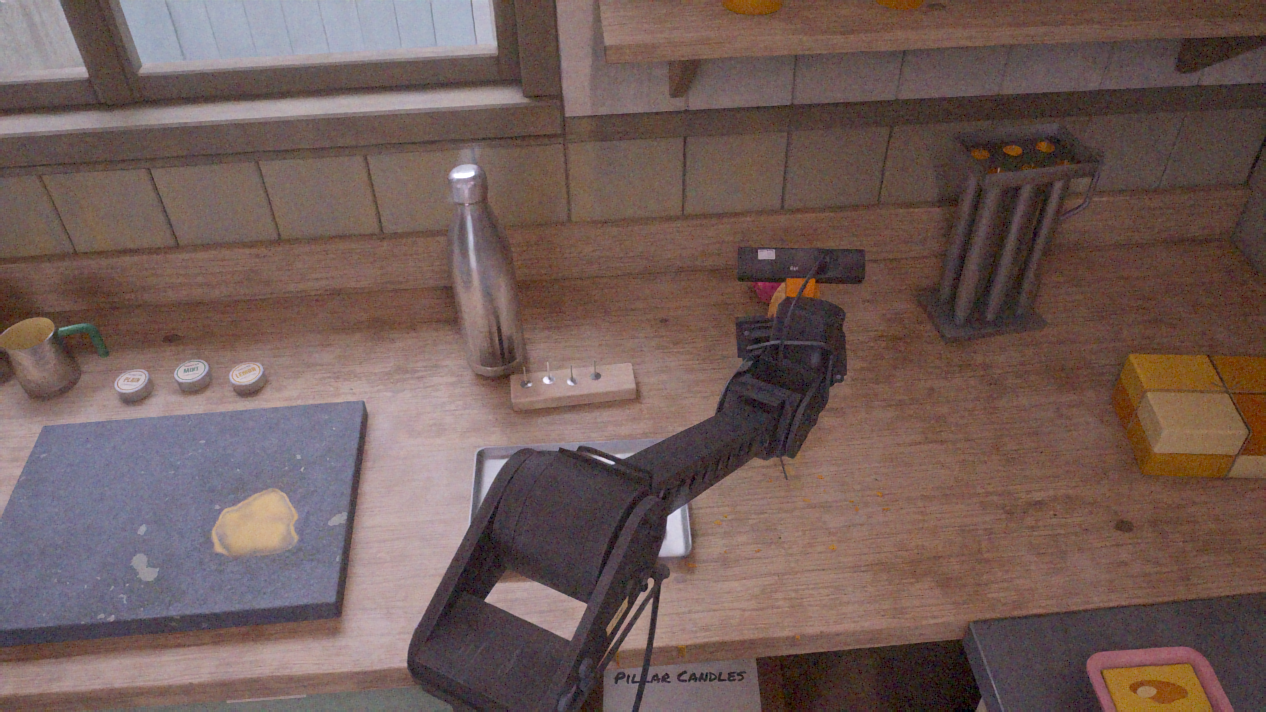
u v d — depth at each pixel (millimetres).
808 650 1047
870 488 1169
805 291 975
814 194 1440
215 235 1396
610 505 502
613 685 1652
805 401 873
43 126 1260
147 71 1284
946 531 1121
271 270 1417
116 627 1015
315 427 1213
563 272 1465
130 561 1065
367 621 1042
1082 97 1363
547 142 1338
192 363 1319
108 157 1280
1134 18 1066
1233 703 958
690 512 1146
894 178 1433
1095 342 1357
